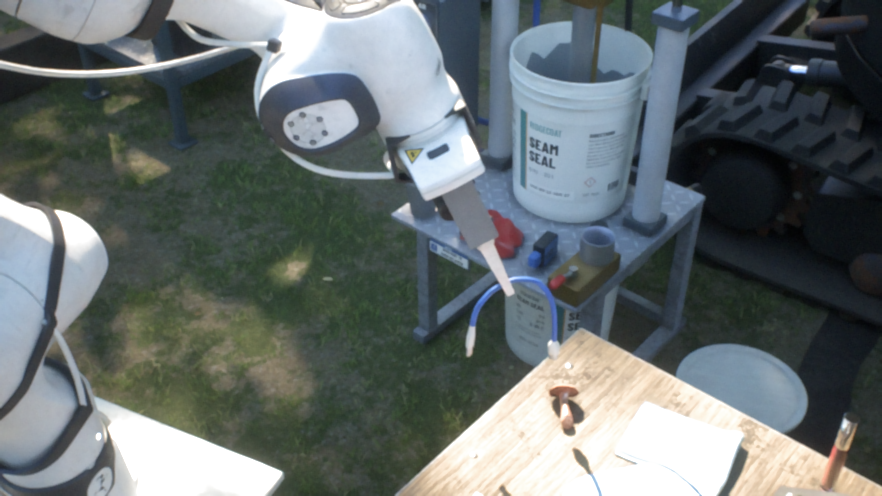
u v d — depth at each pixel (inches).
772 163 99.59
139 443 48.35
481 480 44.64
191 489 46.03
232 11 36.96
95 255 38.41
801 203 101.88
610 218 85.82
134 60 127.17
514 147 85.36
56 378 38.75
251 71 144.14
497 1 82.98
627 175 85.45
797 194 101.33
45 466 38.39
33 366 35.19
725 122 96.83
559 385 47.53
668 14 72.51
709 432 46.58
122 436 48.73
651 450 45.73
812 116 97.58
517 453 45.90
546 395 48.89
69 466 39.32
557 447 46.17
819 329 98.61
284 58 35.34
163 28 118.80
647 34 153.93
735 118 96.78
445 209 38.91
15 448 37.74
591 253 77.04
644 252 82.25
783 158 100.62
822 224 98.75
